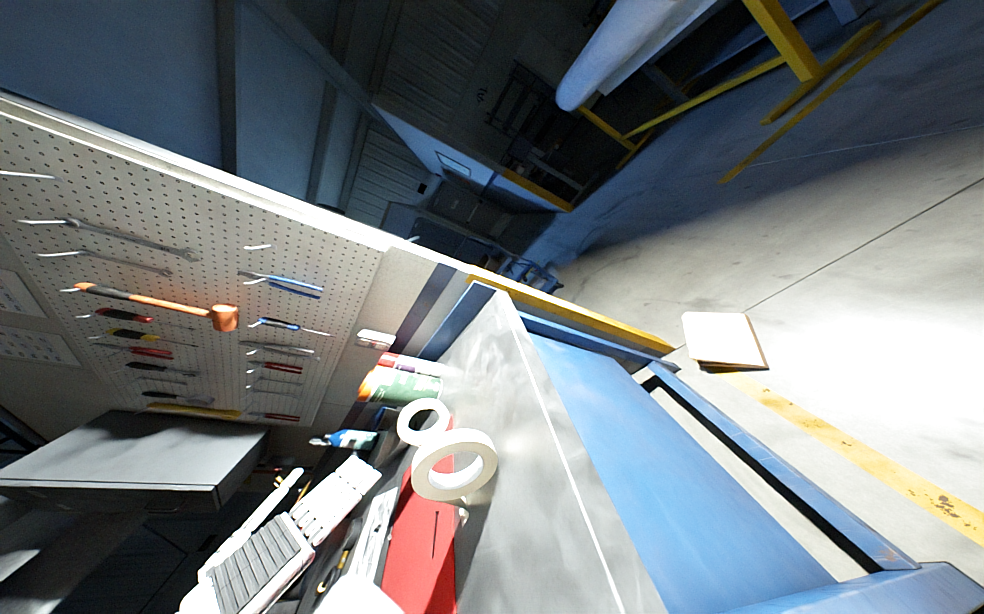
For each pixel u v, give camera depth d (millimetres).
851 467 483
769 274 767
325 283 592
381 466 605
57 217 455
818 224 727
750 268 822
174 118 2118
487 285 620
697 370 801
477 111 4297
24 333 651
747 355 675
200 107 2246
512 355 360
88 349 695
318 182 4057
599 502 169
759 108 1138
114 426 889
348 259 551
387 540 403
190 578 4552
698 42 2044
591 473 190
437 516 306
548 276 1852
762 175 956
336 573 510
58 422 979
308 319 668
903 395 476
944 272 506
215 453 938
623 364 944
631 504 271
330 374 851
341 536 693
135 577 4332
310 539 239
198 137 2357
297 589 1222
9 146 381
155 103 1965
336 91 3281
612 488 281
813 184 791
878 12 897
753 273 807
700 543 262
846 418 516
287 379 856
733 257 889
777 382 631
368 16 3168
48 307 602
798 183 831
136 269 536
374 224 5563
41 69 1483
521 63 3698
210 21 2006
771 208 864
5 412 897
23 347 685
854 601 227
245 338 704
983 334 441
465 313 671
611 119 3009
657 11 893
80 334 655
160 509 866
